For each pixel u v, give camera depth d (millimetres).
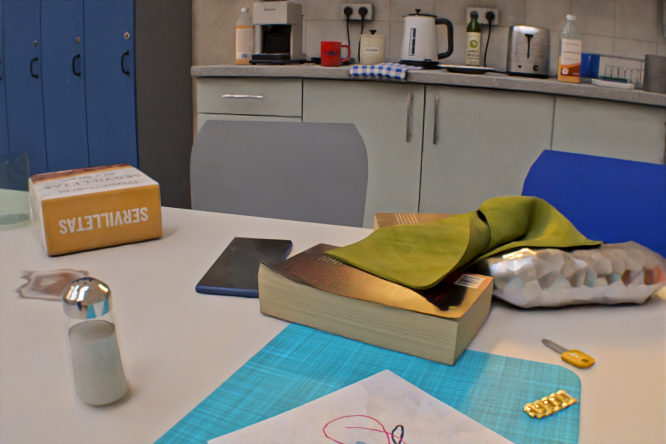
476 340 458
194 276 582
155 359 421
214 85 2188
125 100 2448
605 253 504
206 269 601
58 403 354
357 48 2546
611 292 497
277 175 1305
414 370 411
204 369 411
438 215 675
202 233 715
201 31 2782
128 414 350
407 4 2418
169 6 2572
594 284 491
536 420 344
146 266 604
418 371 409
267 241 664
